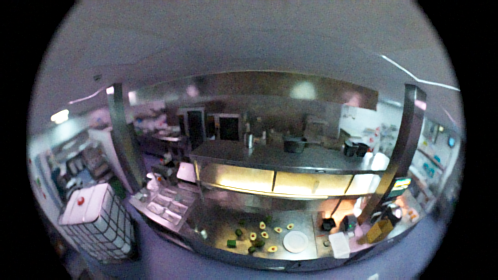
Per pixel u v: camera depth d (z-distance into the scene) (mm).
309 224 1205
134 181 1600
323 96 1809
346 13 196
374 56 401
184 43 599
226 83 2084
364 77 965
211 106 3346
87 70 299
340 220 1146
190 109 3032
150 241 1441
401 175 624
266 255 915
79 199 597
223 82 2087
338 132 3366
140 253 1101
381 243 640
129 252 880
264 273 1216
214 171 1555
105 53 293
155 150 4224
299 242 992
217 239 1083
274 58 1086
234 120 3676
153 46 513
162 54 695
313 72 1530
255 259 1104
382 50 287
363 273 646
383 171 851
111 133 1868
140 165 2822
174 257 1310
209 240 1060
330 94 1763
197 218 1317
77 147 2392
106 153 2127
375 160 1039
